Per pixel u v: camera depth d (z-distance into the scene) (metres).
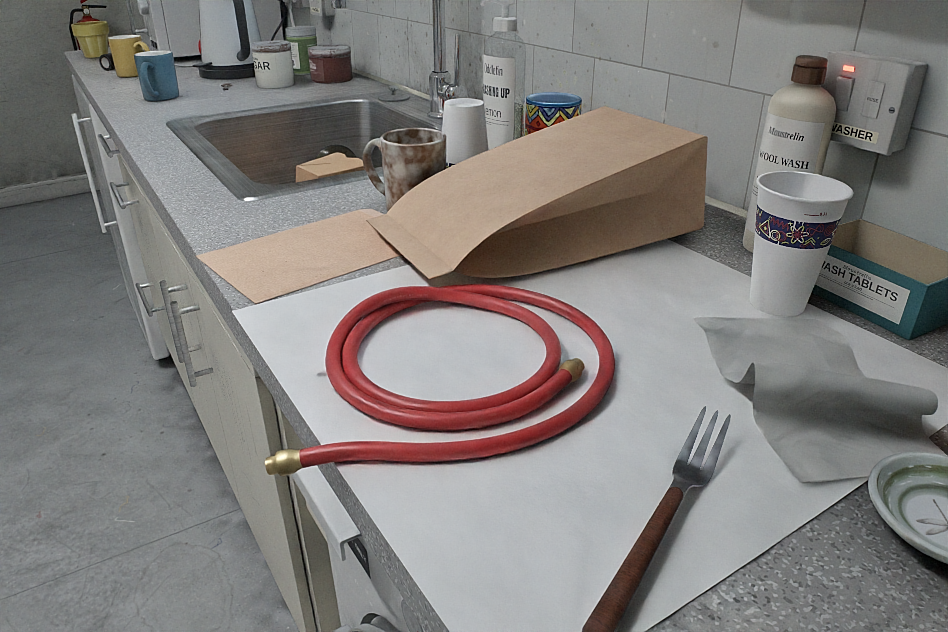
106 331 2.399
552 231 0.726
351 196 0.924
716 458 0.450
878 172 0.704
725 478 0.446
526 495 0.434
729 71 0.825
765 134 0.708
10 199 3.515
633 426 0.494
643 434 0.486
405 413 0.488
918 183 0.672
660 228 0.765
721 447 0.453
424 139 0.866
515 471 0.453
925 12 0.623
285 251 0.761
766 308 0.636
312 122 1.418
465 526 0.411
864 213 0.729
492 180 0.743
